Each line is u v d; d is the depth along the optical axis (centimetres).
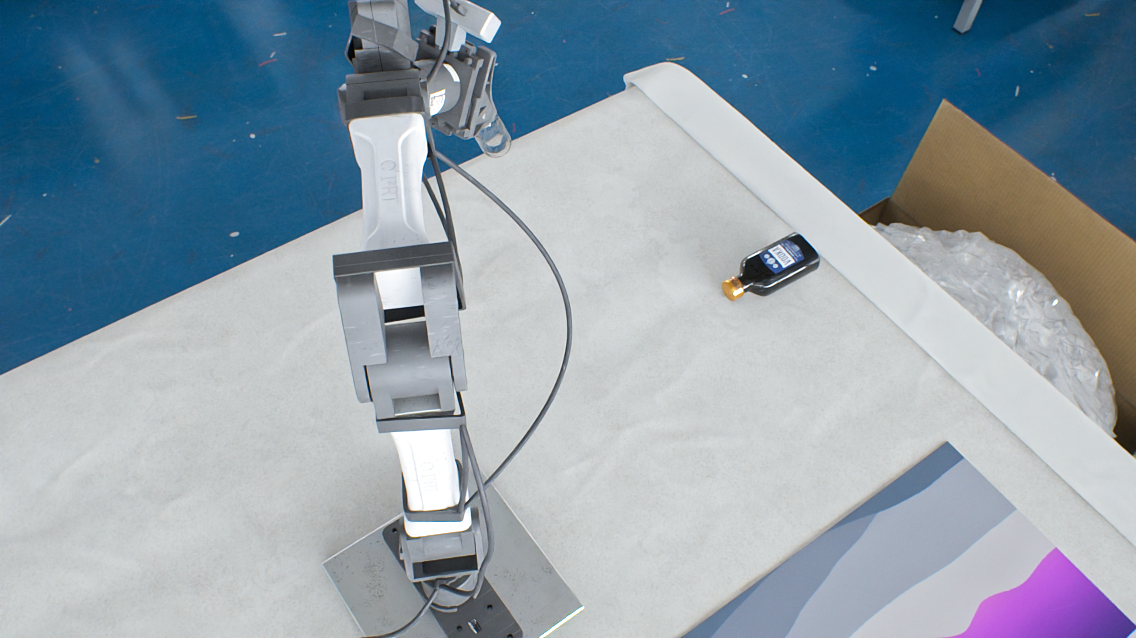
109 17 293.7
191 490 110.5
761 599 104.0
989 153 177.2
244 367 121.2
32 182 249.6
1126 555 108.0
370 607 101.3
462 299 75.7
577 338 125.1
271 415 117.1
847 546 108.0
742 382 121.5
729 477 113.2
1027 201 174.2
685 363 123.0
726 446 115.7
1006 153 174.1
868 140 266.4
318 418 116.9
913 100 277.5
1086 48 295.4
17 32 288.5
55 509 108.8
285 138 261.6
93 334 123.7
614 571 105.9
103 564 104.8
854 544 108.2
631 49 288.7
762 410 118.9
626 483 112.4
